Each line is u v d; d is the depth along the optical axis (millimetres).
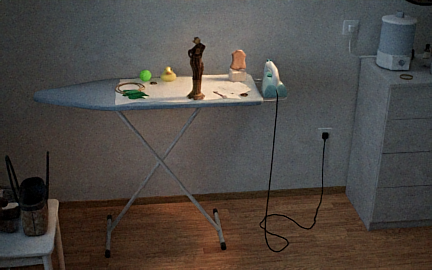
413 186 3394
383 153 3280
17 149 3485
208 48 3369
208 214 3651
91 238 3417
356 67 3533
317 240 3428
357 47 3480
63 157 3544
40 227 2631
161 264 3217
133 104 2906
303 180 3824
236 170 3730
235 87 3082
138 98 2971
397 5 3401
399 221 3528
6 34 3195
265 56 3432
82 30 3237
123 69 3359
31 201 2795
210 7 3271
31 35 3214
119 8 3211
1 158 3496
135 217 3612
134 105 2903
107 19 3228
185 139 3594
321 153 3755
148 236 3441
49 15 3180
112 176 3639
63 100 2941
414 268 3215
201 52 2890
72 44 3262
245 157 3699
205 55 3384
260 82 3245
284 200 3803
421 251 3349
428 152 3308
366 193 3516
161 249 3334
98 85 3121
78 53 3288
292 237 3451
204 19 3295
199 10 3270
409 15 3436
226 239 3425
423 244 3407
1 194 2647
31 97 3361
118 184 3667
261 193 3809
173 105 2926
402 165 3323
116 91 3036
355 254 3317
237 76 3179
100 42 3277
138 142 3563
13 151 3487
